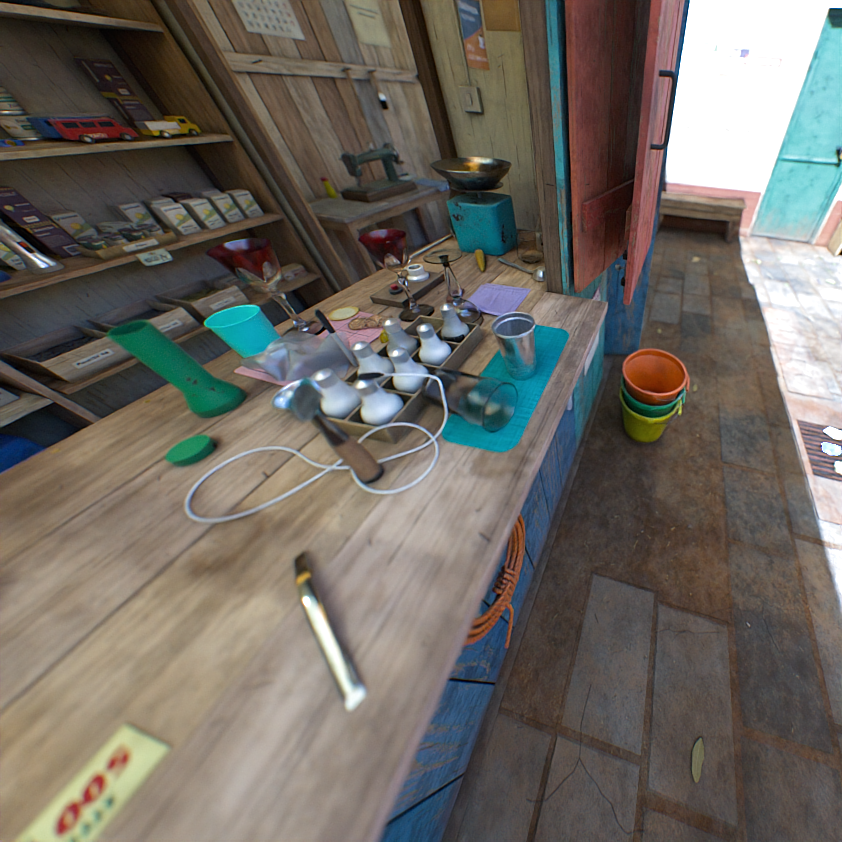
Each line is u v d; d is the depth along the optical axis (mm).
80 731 267
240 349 579
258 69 1577
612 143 778
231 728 272
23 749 258
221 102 1281
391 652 313
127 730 267
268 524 396
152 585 344
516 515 436
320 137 1912
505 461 479
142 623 320
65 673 291
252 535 386
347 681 292
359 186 1947
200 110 1277
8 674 290
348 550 379
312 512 409
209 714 278
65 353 1053
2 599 329
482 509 423
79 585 341
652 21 486
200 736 268
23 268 1021
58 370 1045
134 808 241
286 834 235
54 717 272
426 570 367
